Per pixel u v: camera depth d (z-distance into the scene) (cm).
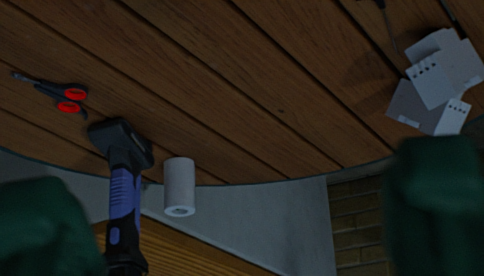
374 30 69.6
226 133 89.0
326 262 161.8
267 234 138.5
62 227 13.7
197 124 86.6
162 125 86.3
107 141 83.9
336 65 75.3
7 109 81.0
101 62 73.3
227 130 88.3
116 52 71.2
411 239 11.8
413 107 75.6
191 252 117.9
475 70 68.9
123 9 65.0
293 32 69.3
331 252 166.3
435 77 65.8
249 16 66.7
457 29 71.7
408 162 12.6
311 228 159.5
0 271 13.1
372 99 82.5
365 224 280.6
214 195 124.0
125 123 83.8
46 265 12.8
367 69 76.3
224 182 104.4
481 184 12.7
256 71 75.7
